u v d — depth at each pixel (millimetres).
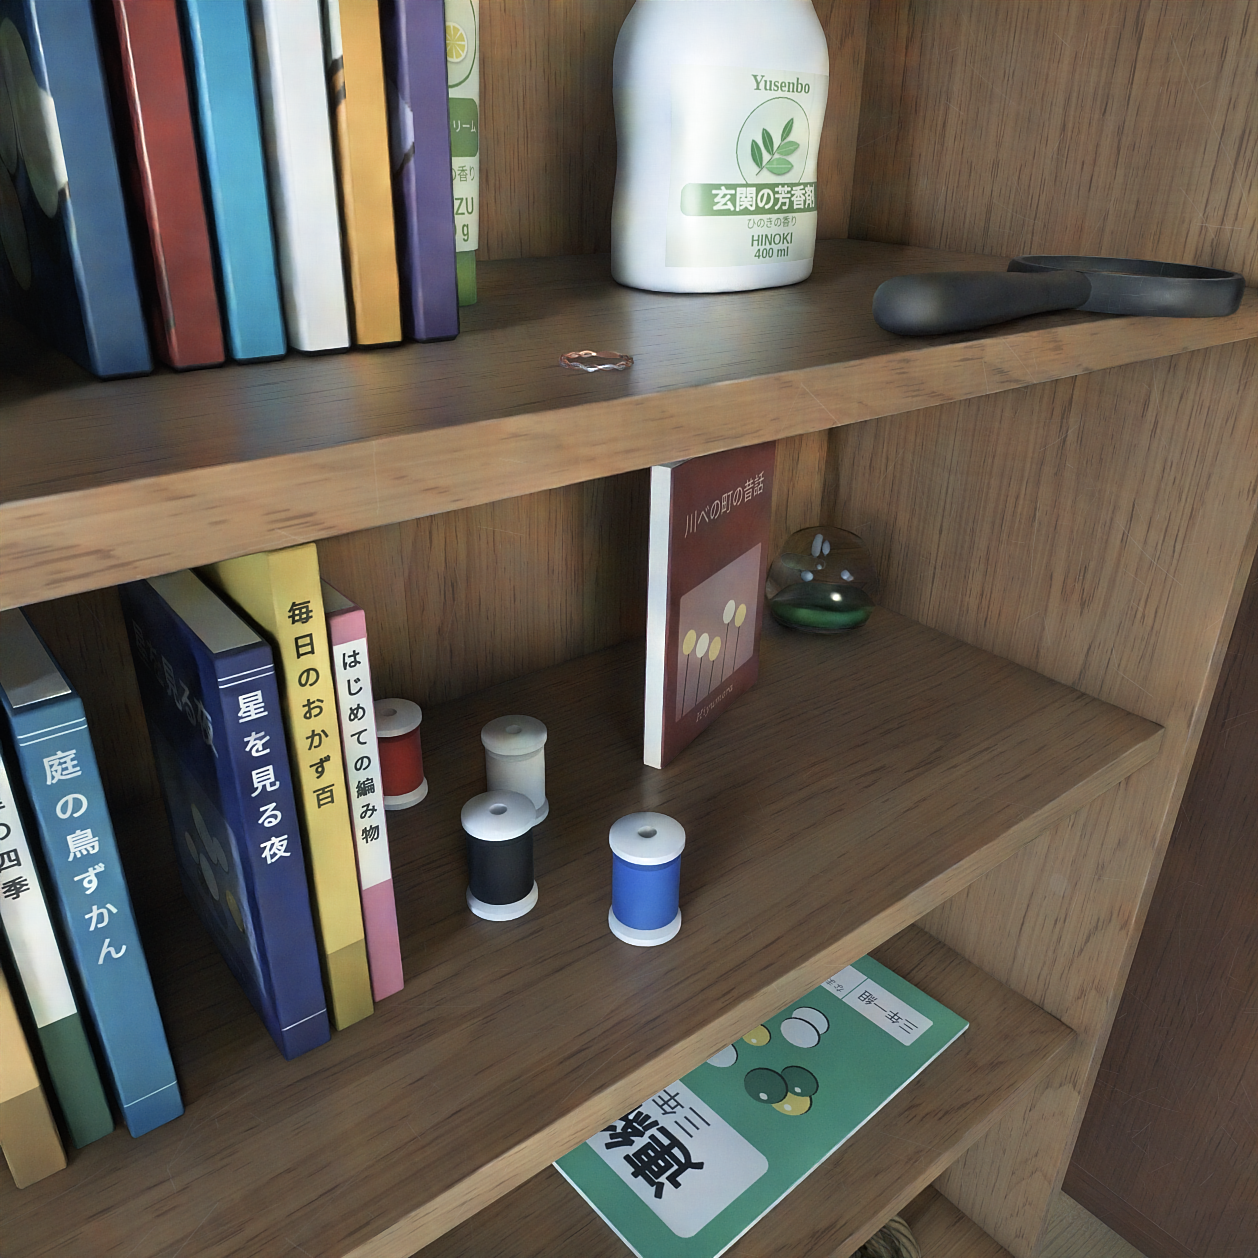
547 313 339
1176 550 512
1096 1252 801
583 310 346
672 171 365
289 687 289
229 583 305
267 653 279
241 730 282
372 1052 339
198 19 224
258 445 194
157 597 306
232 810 298
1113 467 526
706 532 471
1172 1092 729
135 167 231
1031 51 503
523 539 545
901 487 635
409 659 526
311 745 300
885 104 574
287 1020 328
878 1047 616
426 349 281
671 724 490
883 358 287
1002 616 602
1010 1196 718
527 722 448
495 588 544
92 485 171
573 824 454
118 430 202
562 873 424
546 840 443
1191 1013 702
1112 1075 767
